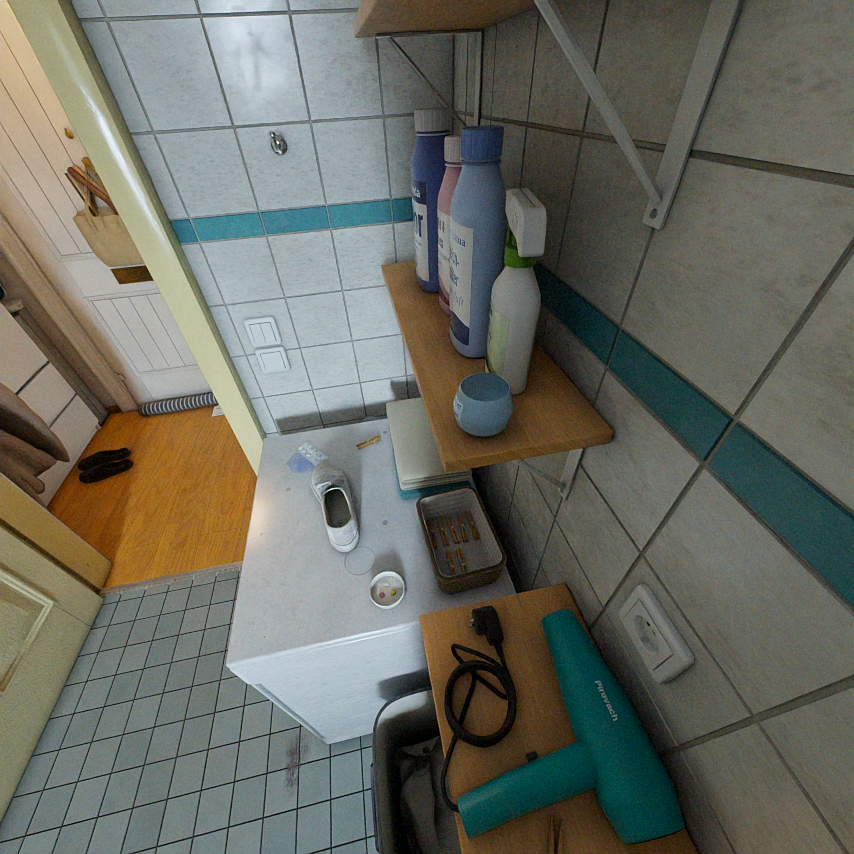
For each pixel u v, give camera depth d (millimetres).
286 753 1230
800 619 260
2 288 1957
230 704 1336
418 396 1285
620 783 393
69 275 2046
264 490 958
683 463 339
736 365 276
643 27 307
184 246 865
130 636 1520
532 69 477
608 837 414
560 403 468
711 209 275
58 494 2096
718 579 322
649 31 302
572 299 472
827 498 232
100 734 1289
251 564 809
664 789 386
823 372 223
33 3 575
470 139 403
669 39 286
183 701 1349
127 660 1456
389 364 1179
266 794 1161
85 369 2397
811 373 229
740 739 327
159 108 711
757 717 309
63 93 642
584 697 451
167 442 2373
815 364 226
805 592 254
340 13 676
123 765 1226
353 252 943
